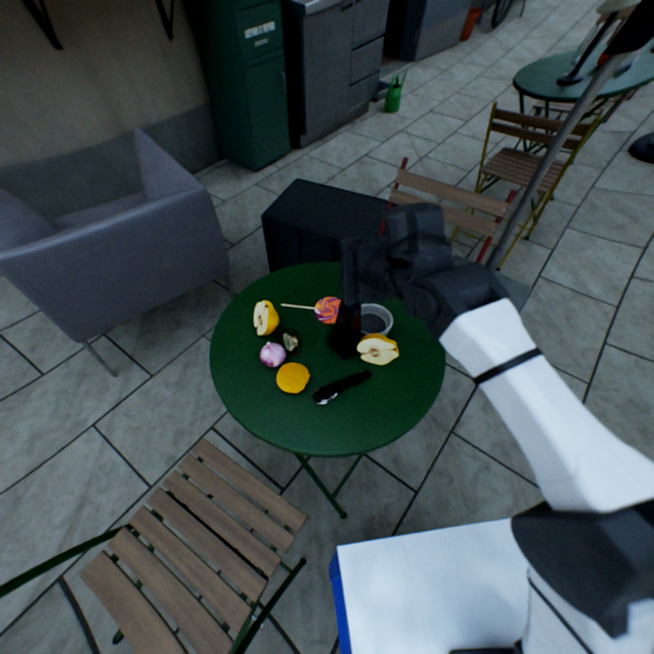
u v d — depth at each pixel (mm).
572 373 1657
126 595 775
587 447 280
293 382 774
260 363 846
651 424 1516
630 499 265
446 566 603
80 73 1974
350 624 557
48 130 1966
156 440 1445
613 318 1871
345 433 741
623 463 277
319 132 3108
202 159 2748
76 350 1718
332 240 1636
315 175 2757
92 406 1537
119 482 1344
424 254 389
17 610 1161
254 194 2585
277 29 2290
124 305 1390
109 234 1185
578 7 5017
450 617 566
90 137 2102
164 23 2159
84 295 1258
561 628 377
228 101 2443
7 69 1828
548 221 2403
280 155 2866
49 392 1579
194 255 1445
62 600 1157
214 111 2593
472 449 1431
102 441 1441
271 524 851
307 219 1690
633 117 3250
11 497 1328
